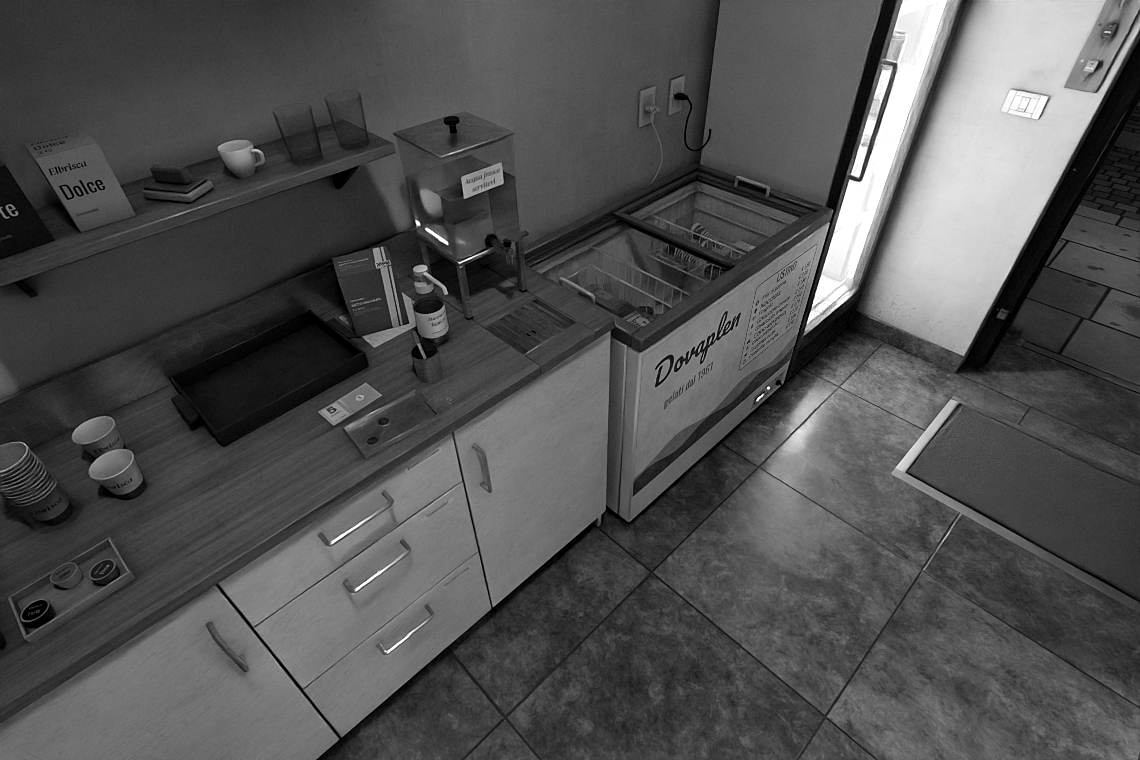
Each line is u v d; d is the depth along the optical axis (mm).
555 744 1635
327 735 1511
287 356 1425
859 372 2710
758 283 1887
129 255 1205
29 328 1147
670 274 2528
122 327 1258
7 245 941
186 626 1041
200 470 1179
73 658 912
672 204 2259
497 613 1913
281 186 1143
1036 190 2156
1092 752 1591
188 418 1226
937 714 1667
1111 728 1632
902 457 2343
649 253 2310
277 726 1351
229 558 1033
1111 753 1588
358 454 1200
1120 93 1954
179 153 1183
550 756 1614
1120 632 1823
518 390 1391
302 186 1381
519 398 1408
